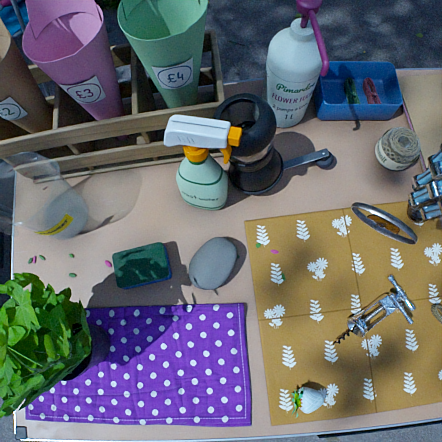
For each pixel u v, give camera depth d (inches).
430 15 50.63
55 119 17.64
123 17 13.67
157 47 13.15
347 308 19.66
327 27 52.74
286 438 43.97
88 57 13.83
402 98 19.18
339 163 21.11
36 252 23.04
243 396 19.58
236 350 20.06
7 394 14.76
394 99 20.07
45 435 20.97
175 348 20.60
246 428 19.43
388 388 18.60
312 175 21.23
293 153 21.63
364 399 18.70
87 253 22.49
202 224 21.71
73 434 20.74
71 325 16.85
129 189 22.79
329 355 19.37
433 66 49.11
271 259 20.73
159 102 23.18
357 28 51.99
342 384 19.00
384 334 19.11
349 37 51.90
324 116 21.03
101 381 20.90
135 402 20.41
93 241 22.56
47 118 19.38
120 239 22.32
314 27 13.16
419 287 19.21
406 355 18.73
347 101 21.47
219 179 17.61
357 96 20.85
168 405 20.12
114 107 18.66
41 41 14.85
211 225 21.62
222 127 13.04
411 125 20.44
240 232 21.30
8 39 15.05
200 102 22.75
